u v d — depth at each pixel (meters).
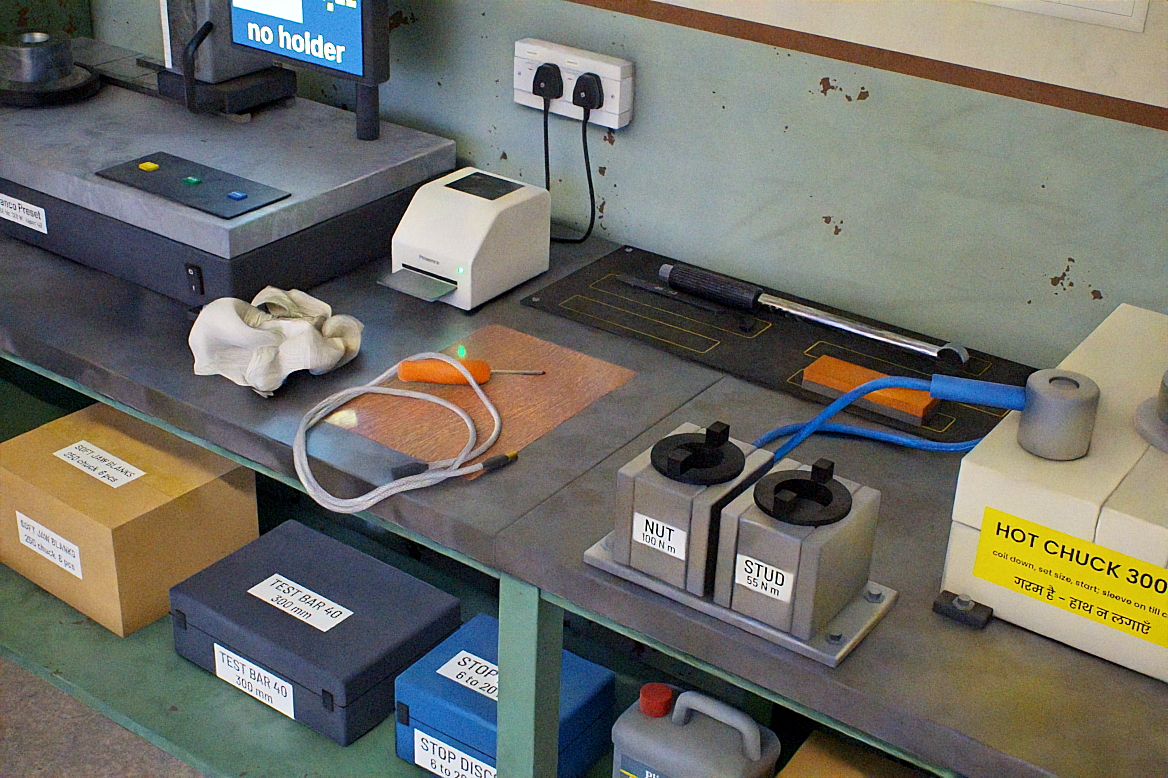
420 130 2.382
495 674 2.205
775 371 1.896
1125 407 1.533
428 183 2.064
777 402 1.835
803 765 2.005
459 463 1.665
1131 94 1.755
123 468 2.533
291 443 1.707
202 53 2.228
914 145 1.928
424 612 2.361
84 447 2.586
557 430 1.756
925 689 1.377
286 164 2.105
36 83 2.274
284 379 1.804
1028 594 1.442
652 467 1.471
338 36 2.044
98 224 2.043
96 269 2.087
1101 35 1.751
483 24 2.240
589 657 2.478
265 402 1.786
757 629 1.431
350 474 1.659
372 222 2.119
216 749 2.255
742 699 2.427
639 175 2.180
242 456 1.830
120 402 1.932
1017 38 1.806
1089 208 1.830
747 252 2.124
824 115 1.983
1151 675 1.401
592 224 2.200
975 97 1.861
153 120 2.240
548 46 2.153
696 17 2.038
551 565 1.534
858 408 1.822
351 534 2.757
